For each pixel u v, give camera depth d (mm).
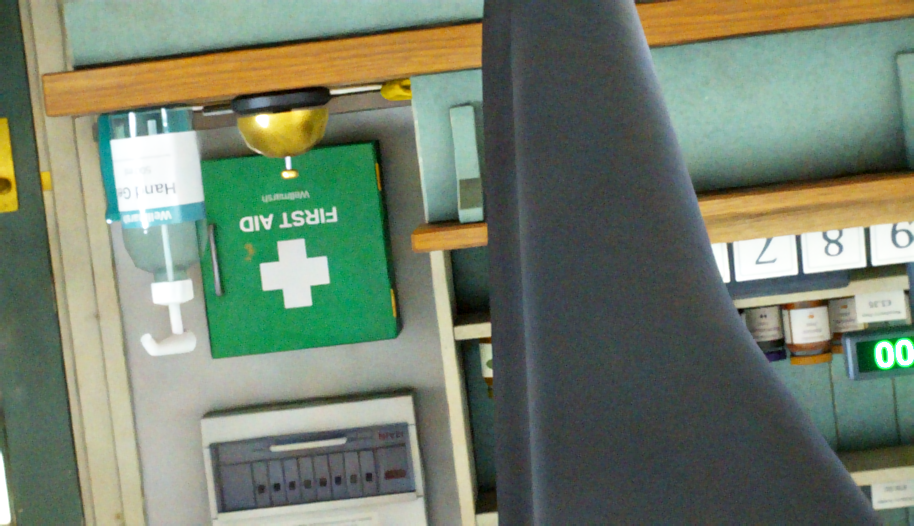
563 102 82
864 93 2127
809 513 67
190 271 4389
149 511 4418
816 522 67
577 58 84
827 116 2129
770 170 2134
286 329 4254
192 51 2129
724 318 73
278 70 2110
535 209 78
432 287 4376
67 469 4419
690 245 76
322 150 4233
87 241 4379
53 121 4367
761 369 72
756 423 70
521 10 86
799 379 4272
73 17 2131
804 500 67
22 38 4381
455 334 4055
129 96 2116
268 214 4243
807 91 2128
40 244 4395
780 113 2130
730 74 2130
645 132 80
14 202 4387
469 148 2120
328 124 4364
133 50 2131
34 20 4357
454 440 4062
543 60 84
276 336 4256
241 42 2127
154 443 4410
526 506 70
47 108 2119
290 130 2122
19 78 4378
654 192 78
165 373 4402
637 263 76
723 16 2094
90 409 4397
